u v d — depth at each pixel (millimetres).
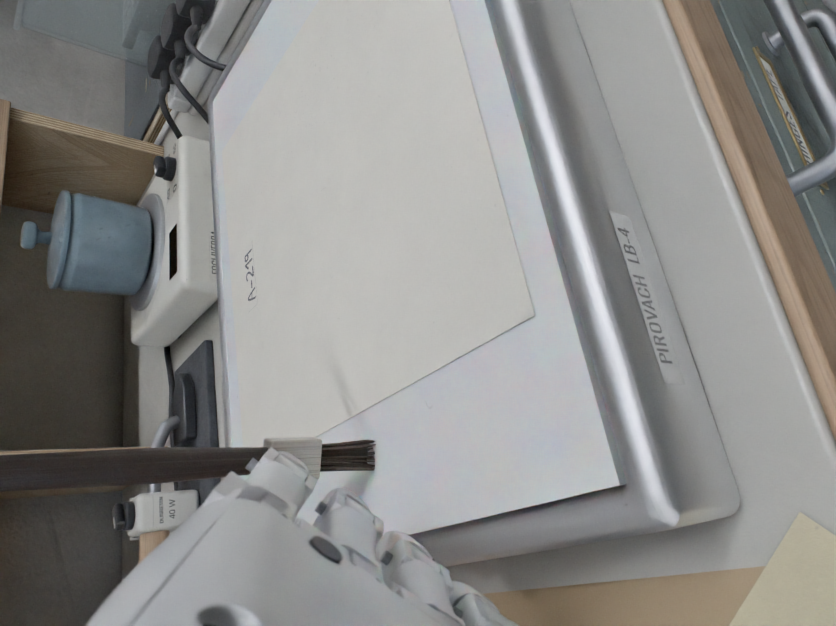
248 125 422
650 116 226
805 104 424
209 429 517
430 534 238
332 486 293
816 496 172
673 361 192
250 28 439
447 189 247
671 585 202
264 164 393
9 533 667
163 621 54
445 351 238
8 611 642
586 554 229
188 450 218
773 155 222
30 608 654
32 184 750
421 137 264
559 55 231
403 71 280
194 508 509
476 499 218
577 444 187
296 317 338
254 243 393
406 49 280
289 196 360
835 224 349
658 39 227
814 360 177
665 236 217
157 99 780
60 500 708
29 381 733
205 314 574
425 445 243
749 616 182
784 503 179
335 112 326
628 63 236
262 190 392
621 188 219
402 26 284
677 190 215
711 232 204
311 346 321
